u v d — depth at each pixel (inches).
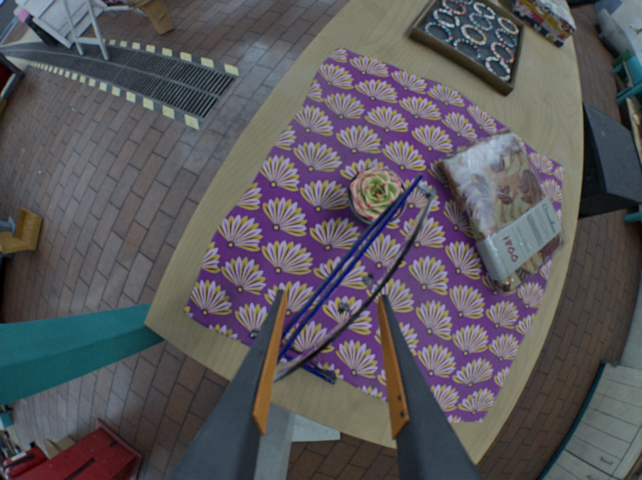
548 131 17.42
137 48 51.43
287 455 27.01
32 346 6.26
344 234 15.32
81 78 49.74
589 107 20.78
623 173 19.94
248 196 15.32
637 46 46.27
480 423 14.05
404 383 3.34
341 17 17.75
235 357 14.07
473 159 14.91
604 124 20.71
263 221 15.18
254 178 15.52
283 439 27.51
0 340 4.38
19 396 4.31
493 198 14.64
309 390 14.03
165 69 50.83
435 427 2.63
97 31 40.07
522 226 14.52
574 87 18.81
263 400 3.24
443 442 2.42
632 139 21.25
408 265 15.26
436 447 2.37
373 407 14.04
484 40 17.61
